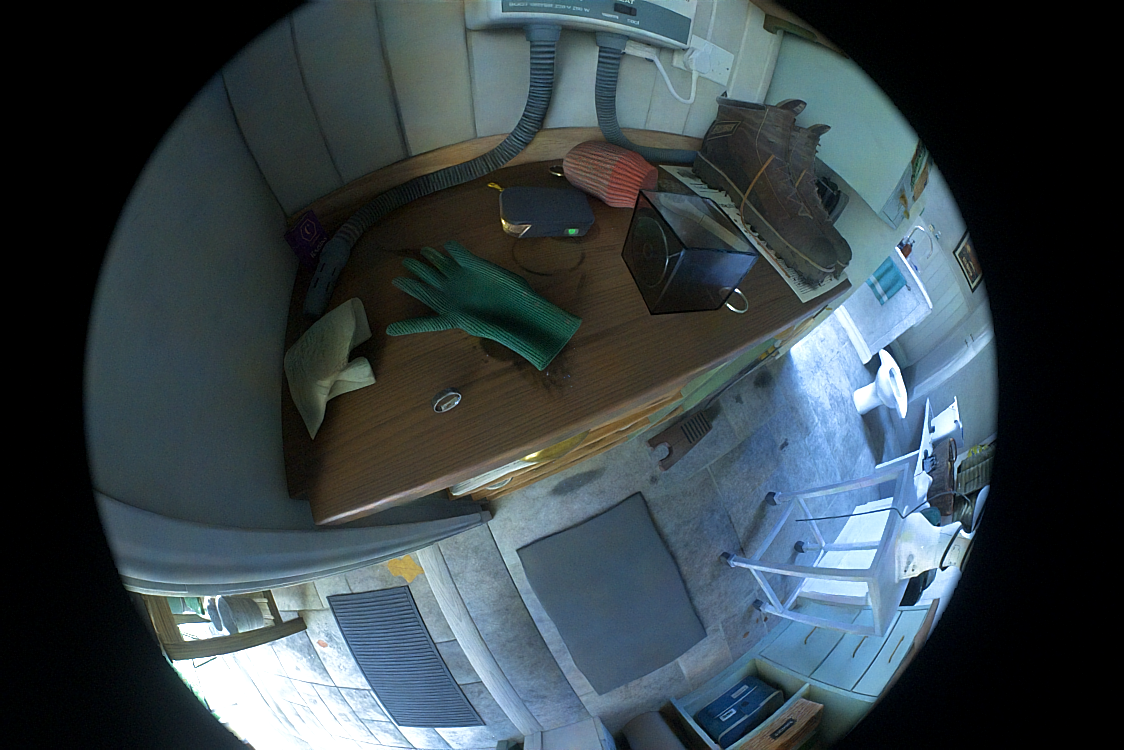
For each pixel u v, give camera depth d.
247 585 0.077
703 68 0.168
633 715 0.591
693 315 0.224
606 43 0.134
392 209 0.281
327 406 0.190
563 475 1.004
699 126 0.313
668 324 0.219
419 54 0.126
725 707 0.423
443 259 0.228
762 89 0.191
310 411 0.179
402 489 0.169
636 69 0.202
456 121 0.239
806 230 0.213
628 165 0.218
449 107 0.215
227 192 0.098
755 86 0.189
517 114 0.257
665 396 0.534
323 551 0.157
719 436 1.054
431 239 0.259
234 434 0.122
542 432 0.185
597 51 0.171
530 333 0.200
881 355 0.856
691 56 0.153
